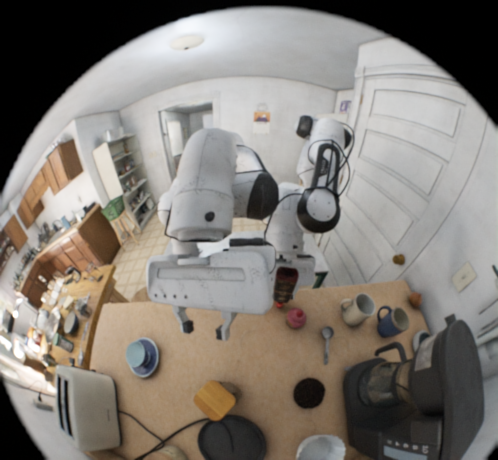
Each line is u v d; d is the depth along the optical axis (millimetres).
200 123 3861
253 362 413
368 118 495
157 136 1468
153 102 874
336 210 291
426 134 222
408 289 595
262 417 326
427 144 253
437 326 429
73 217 1147
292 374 398
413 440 92
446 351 109
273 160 2368
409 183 479
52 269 1102
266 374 396
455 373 86
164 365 378
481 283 201
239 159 319
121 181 1593
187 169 146
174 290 197
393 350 430
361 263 1036
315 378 391
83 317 522
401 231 628
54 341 273
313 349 441
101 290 641
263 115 1599
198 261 174
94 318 549
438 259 420
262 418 324
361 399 313
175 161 3668
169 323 457
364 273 1014
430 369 131
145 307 479
